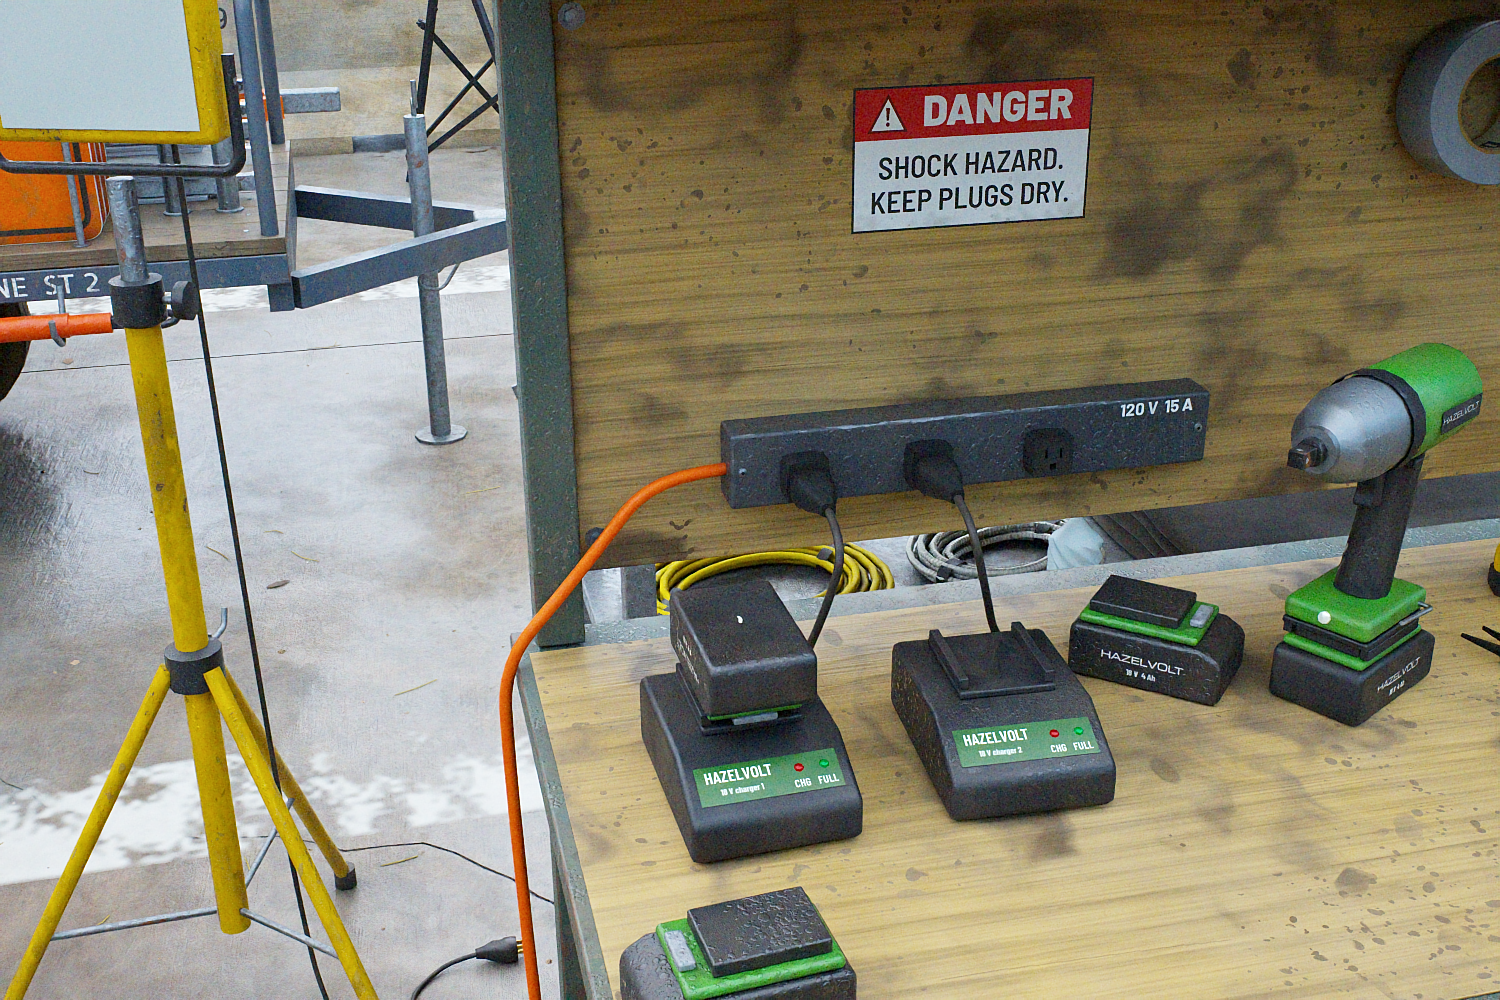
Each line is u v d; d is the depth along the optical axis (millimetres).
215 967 2397
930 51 1315
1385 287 1494
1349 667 1287
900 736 1289
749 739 1169
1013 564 2386
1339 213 1455
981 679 1232
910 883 1121
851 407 1416
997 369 1435
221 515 3832
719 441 1399
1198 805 1202
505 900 2534
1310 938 1066
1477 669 1378
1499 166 1397
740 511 1428
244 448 4205
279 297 3591
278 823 2002
